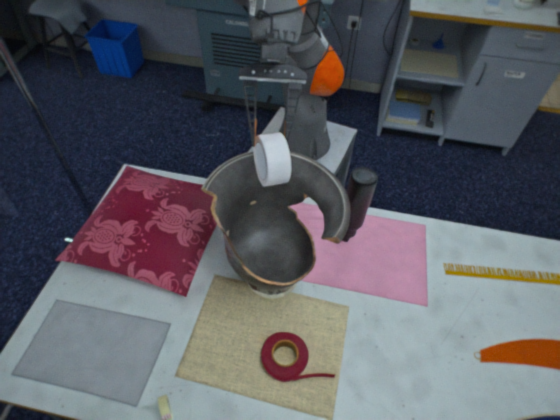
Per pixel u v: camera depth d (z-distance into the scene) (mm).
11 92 2997
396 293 1178
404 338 1095
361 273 1216
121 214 1200
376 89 3090
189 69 3246
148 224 1180
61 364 1030
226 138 2746
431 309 1150
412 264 1241
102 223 1190
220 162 2601
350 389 1010
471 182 2545
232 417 964
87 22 3195
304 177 1041
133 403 977
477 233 1322
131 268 1129
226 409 975
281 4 740
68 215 2306
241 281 1189
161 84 3110
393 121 2731
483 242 1300
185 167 2565
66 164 1599
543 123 2927
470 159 2676
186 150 2663
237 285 1180
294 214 1150
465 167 2628
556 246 1297
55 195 2395
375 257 1253
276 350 1065
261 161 898
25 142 2670
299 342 1046
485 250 1281
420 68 2507
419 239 1300
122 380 1010
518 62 2213
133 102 2963
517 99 2372
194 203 1250
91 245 1161
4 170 2509
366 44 2855
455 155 2696
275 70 800
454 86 2624
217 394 995
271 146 815
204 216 1232
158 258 1132
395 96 2908
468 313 1146
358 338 1092
